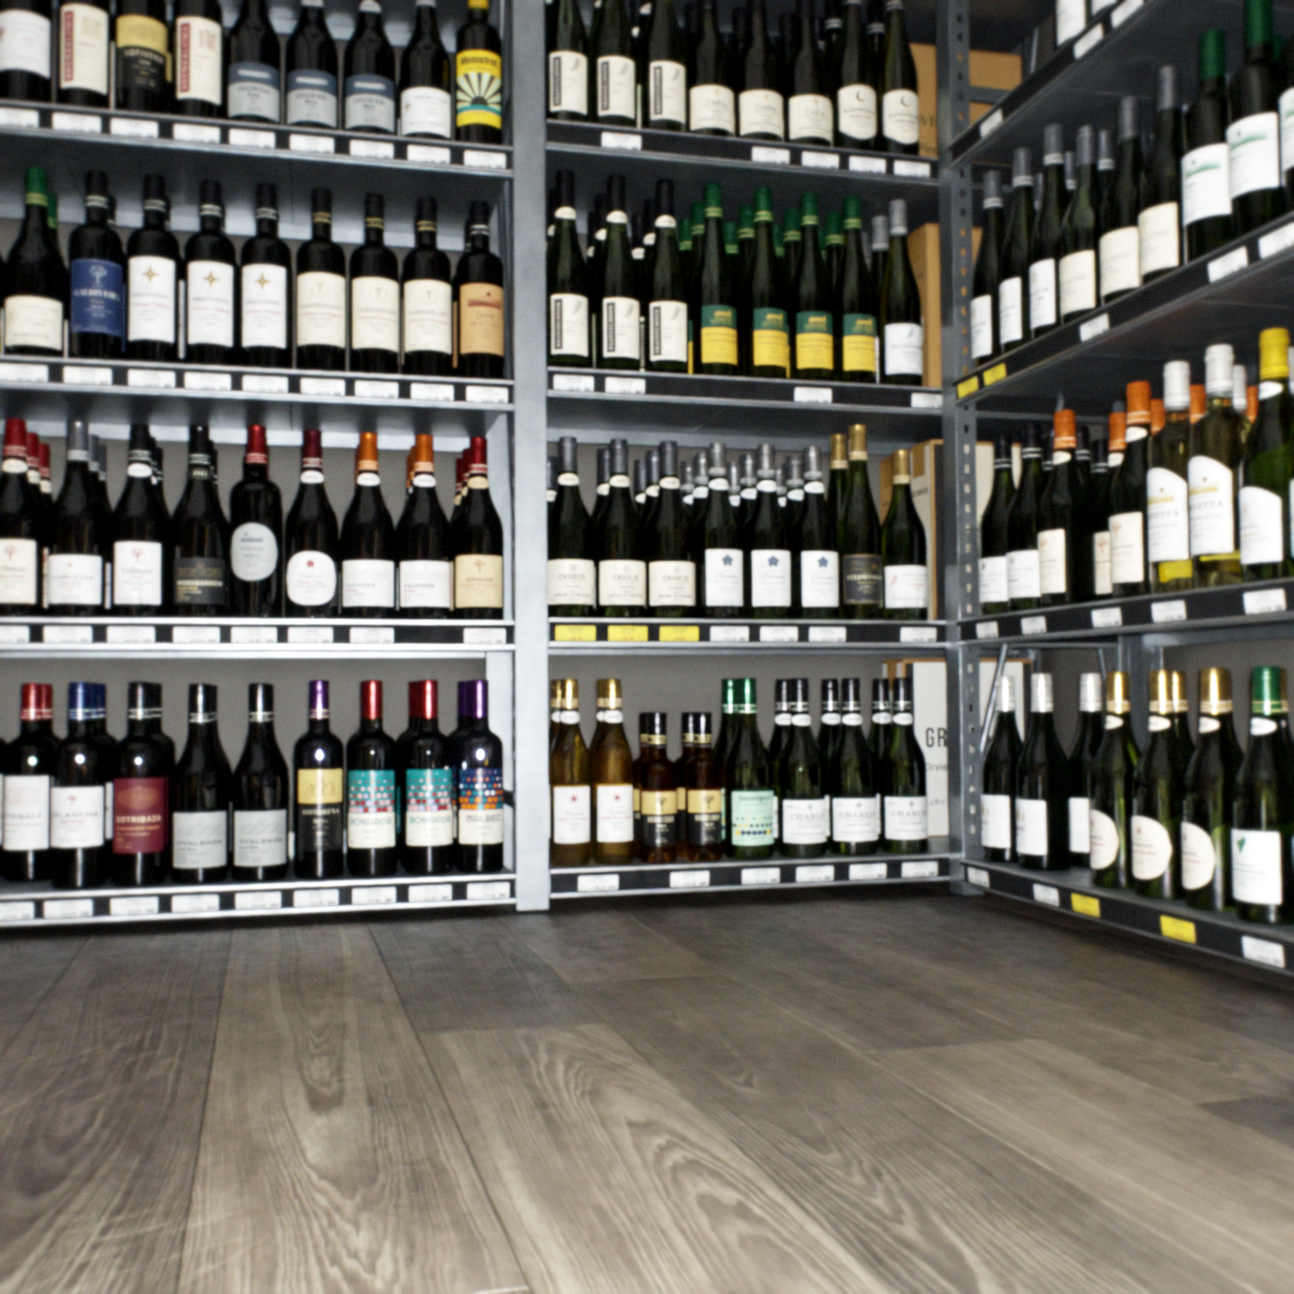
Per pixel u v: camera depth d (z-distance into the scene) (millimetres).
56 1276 777
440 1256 801
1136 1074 1172
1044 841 2028
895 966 1648
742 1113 1071
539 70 2138
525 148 2128
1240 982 1541
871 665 2668
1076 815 2070
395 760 2085
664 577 2174
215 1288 759
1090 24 1835
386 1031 1345
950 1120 1049
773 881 2180
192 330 2026
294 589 2044
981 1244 812
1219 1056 1228
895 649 2647
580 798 2128
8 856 2035
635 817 2228
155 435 2325
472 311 2121
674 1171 941
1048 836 2027
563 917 2037
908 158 2283
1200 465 1640
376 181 2198
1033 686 2071
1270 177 1550
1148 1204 873
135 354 2000
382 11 2381
